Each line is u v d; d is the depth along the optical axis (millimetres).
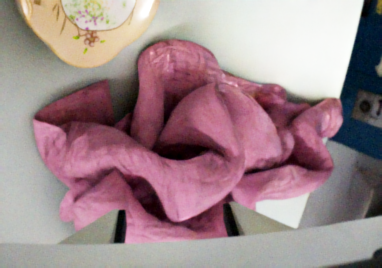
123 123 380
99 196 319
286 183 427
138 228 323
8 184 338
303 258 68
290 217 657
